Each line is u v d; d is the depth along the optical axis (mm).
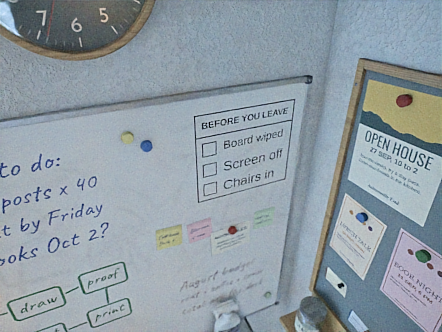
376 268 808
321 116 895
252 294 1178
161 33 628
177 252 915
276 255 1121
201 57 684
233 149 820
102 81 626
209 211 889
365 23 696
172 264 931
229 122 775
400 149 671
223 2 647
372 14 675
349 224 869
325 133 894
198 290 1038
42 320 834
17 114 594
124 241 819
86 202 722
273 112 815
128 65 632
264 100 786
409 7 599
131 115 668
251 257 1068
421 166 635
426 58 589
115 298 903
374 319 855
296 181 971
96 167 692
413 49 608
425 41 584
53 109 614
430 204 634
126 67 632
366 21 692
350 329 962
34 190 661
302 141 900
